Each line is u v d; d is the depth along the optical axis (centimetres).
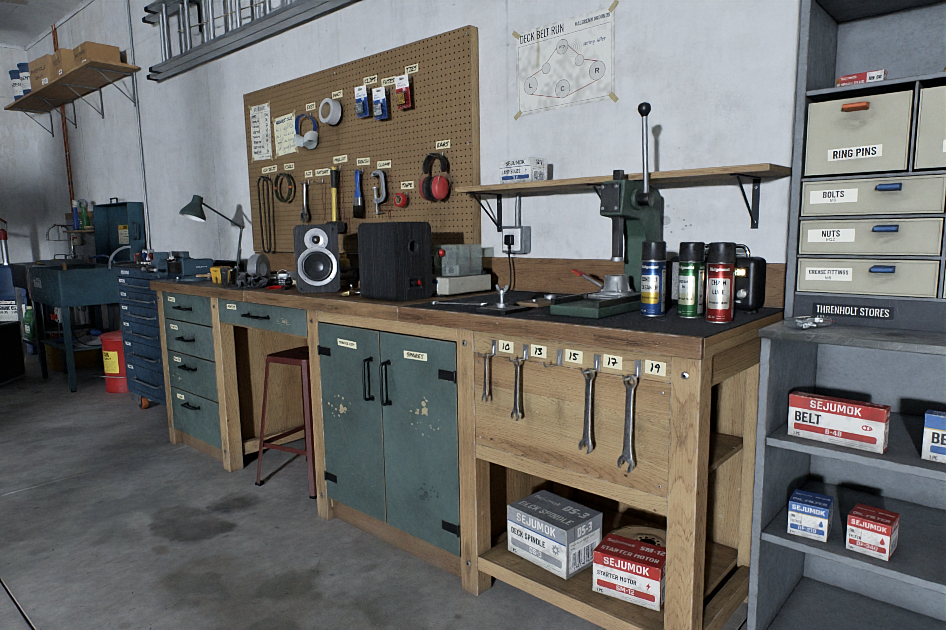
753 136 184.5
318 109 314.4
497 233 253.7
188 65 397.4
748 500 186.9
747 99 184.4
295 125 321.4
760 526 152.4
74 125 568.6
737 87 185.9
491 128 249.3
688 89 195.6
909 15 155.6
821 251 151.5
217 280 325.0
